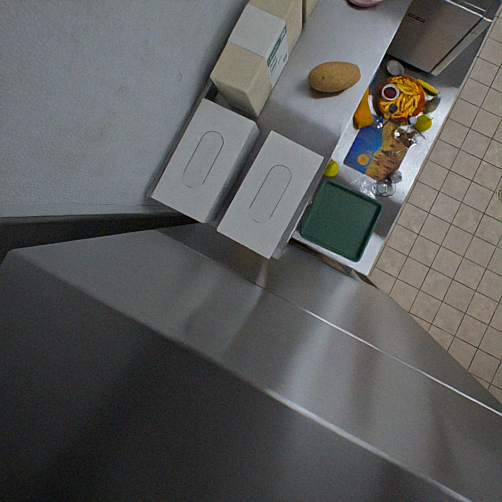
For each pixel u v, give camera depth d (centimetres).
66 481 22.2
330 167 98.0
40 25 23.1
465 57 107.0
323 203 103.9
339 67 49.7
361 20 55.8
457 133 196.4
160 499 22.0
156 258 36.1
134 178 45.2
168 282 31.5
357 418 24.6
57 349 23.0
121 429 22.4
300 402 22.9
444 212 192.6
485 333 186.1
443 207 192.8
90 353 22.9
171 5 35.0
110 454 22.3
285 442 22.1
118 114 35.5
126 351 22.9
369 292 92.1
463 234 191.2
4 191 26.8
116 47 30.6
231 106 55.1
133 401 22.5
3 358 23.0
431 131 105.2
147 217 55.0
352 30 55.7
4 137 24.6
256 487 21.9
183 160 47.9
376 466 21.8
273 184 47.3
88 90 30.0
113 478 22.2
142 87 37.1
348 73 49.9
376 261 191.2
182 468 22.1
